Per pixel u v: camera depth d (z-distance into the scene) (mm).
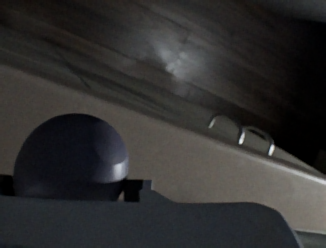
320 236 458
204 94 1356
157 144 289
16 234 105
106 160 159
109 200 166
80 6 1047
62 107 244
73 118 167
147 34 1176
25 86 228
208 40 1286
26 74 228
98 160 156
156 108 583
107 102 261
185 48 1255
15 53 482
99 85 547
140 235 110
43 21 1013
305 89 1602
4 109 226
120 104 275
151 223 118
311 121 1698
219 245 104
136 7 1127
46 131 161
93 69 757
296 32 1464
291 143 1680
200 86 1336
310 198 416
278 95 1533
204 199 333
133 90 698
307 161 1790
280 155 754
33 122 238
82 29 1075
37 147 157
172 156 300
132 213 124
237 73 1393
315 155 1807
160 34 1196
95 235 108
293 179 386
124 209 127
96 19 1084
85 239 106
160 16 1174
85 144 156
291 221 414
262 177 360
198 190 326
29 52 562
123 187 177
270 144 619
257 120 1524
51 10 1012
